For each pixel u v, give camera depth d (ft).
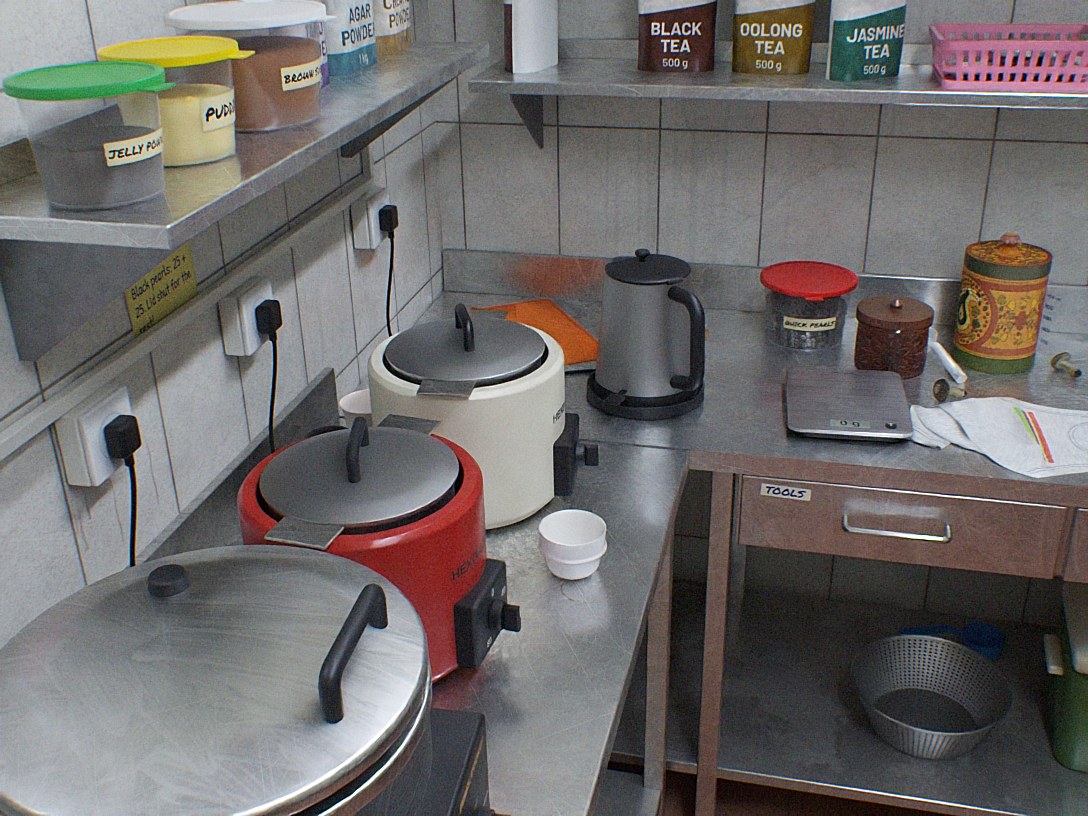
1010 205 7.003
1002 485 5.618
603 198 7.602
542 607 4.754
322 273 6.141
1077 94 5.918
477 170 7.731
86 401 4.134
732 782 7.680
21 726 2.745
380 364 5.182
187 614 3.074
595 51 7.169
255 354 5.489
